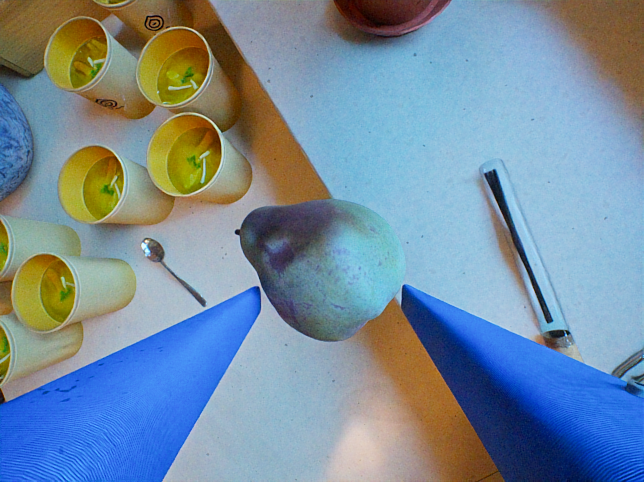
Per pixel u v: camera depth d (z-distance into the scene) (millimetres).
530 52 242
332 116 266
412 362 357
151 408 56
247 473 381
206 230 409
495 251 238
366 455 359
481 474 338
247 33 284
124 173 325
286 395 379
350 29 268
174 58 358
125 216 352
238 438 385
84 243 439
